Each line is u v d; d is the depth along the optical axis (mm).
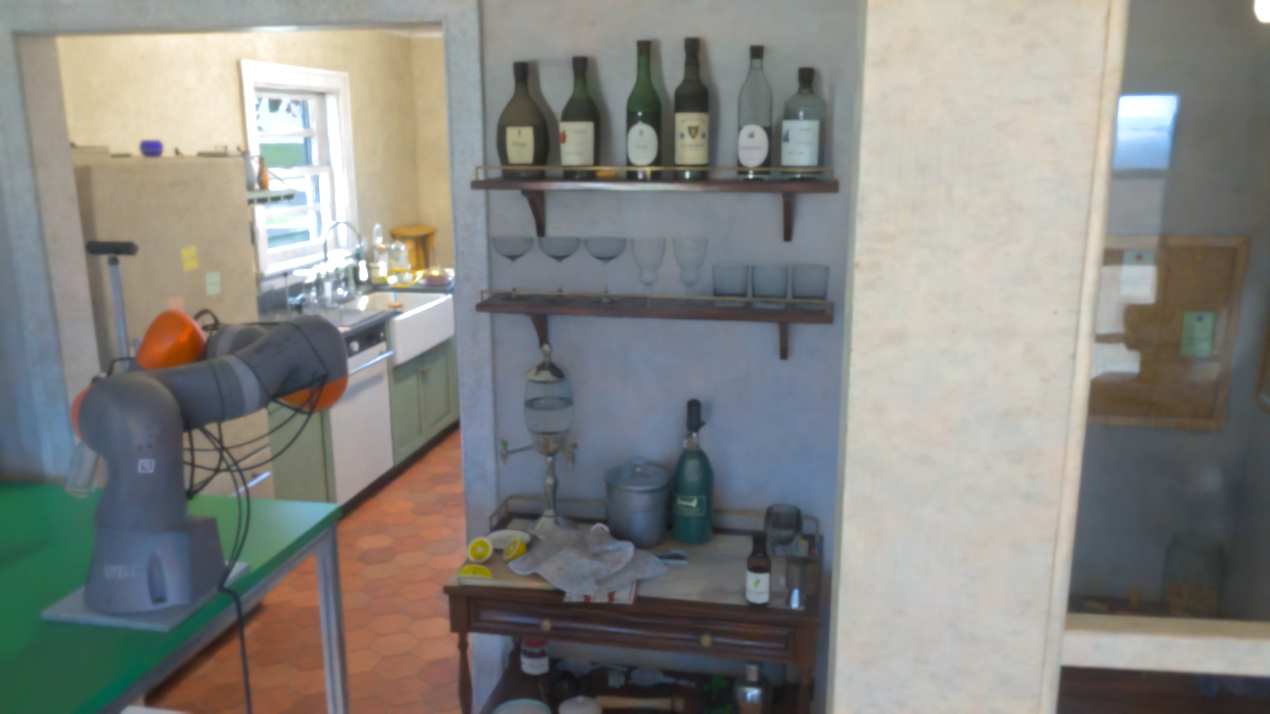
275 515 2416
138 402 1849
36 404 2689
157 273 3046
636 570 2119
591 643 2074
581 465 2441
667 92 2198
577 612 2066
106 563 1898
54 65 2594
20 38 2482
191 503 2494
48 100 2579
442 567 4144
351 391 4577
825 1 2092
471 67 2249
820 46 2114
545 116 2263
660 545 2287
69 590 2025
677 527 2290
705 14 2145
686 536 2280
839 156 2157
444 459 5498
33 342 2648
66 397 2688
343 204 5697
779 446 2332
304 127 5578
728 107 2179
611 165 2259
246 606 2104
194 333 2302
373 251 5907
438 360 5606
